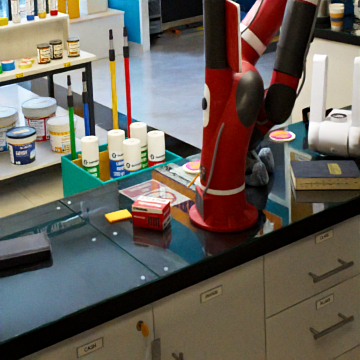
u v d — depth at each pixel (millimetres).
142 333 1950
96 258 2082
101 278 1977
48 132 5982
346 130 2537
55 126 5640
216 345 2085
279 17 2325
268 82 7672
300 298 2236
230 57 2095
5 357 1729
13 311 1862
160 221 2181
